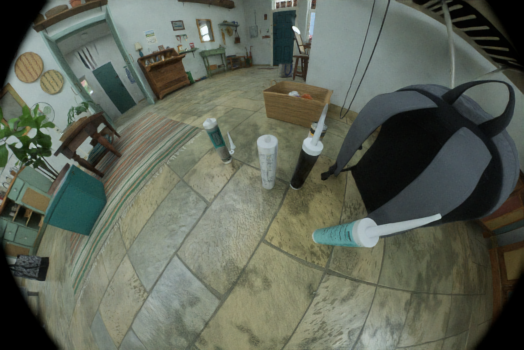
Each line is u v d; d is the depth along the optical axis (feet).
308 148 0.757
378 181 0.803
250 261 0.872
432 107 0.180
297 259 0.874
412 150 0.391
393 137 0.529
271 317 0.532
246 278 0.770
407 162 0.448
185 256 0.846
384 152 0.663
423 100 0.207
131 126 3.318
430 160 0.274
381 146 0.688
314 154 0.769
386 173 0.679
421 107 0.213
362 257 0.780
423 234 0.686
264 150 0.768
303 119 1.985
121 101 6.681
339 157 0.910
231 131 2.090
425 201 0.182
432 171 0.167
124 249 0.708
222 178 1.448
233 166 1.565
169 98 5.128
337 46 1.384
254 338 0.388
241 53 10.321
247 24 7.729
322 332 0.379
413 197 0.235
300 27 6.518
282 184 1.377
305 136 1.940
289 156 1.651
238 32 7.989
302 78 5.615
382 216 0.405
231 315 0.531
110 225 0.832
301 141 1.856
